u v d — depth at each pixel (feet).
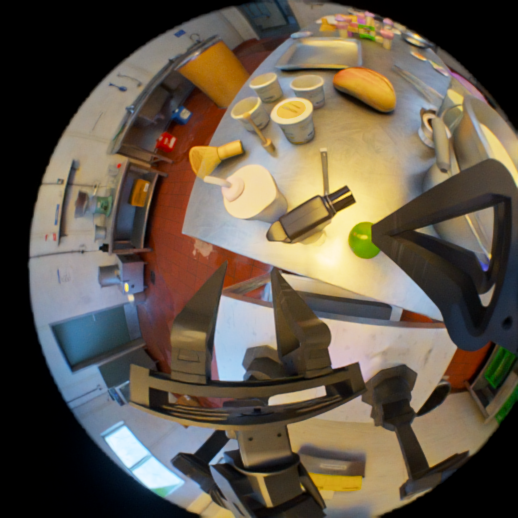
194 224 1.087
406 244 0.191
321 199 0.400
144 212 4.676
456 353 2.630
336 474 0.870
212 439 0.620
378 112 0.646
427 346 1.103
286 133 0.729
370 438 1.661
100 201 2.546
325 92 0.717
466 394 1.885
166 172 5.020
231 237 0.999
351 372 0.291
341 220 0.812
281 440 0.171
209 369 0.255
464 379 2.372
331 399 0.264
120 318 5.446
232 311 1.637
